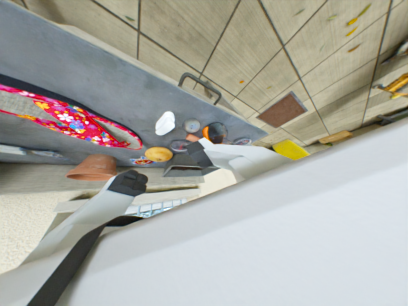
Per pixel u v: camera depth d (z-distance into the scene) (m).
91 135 0.179
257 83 0.822
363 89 1.036
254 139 0.376
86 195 0.388
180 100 0.186
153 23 0.477
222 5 0.458
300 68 0.758
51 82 0.135
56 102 0.138
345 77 0.879
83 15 0.433
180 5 0.443
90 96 0.158
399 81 0.821
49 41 0.104
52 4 0.402
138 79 0.146
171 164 0.353
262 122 1.329
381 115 1.536
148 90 0.162
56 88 0.142
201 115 0.228
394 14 0.558
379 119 1.697
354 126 1.819
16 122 0.182
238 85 0.815
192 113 0.219
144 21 0.469
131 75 0.140
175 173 0.515
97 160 0.301
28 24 0.093
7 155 0.266
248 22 0.514
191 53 0.596
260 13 0.493
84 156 0.324
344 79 0.896
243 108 1.054
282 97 0.985
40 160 0.311
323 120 1.486
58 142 0.246
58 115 0.144
